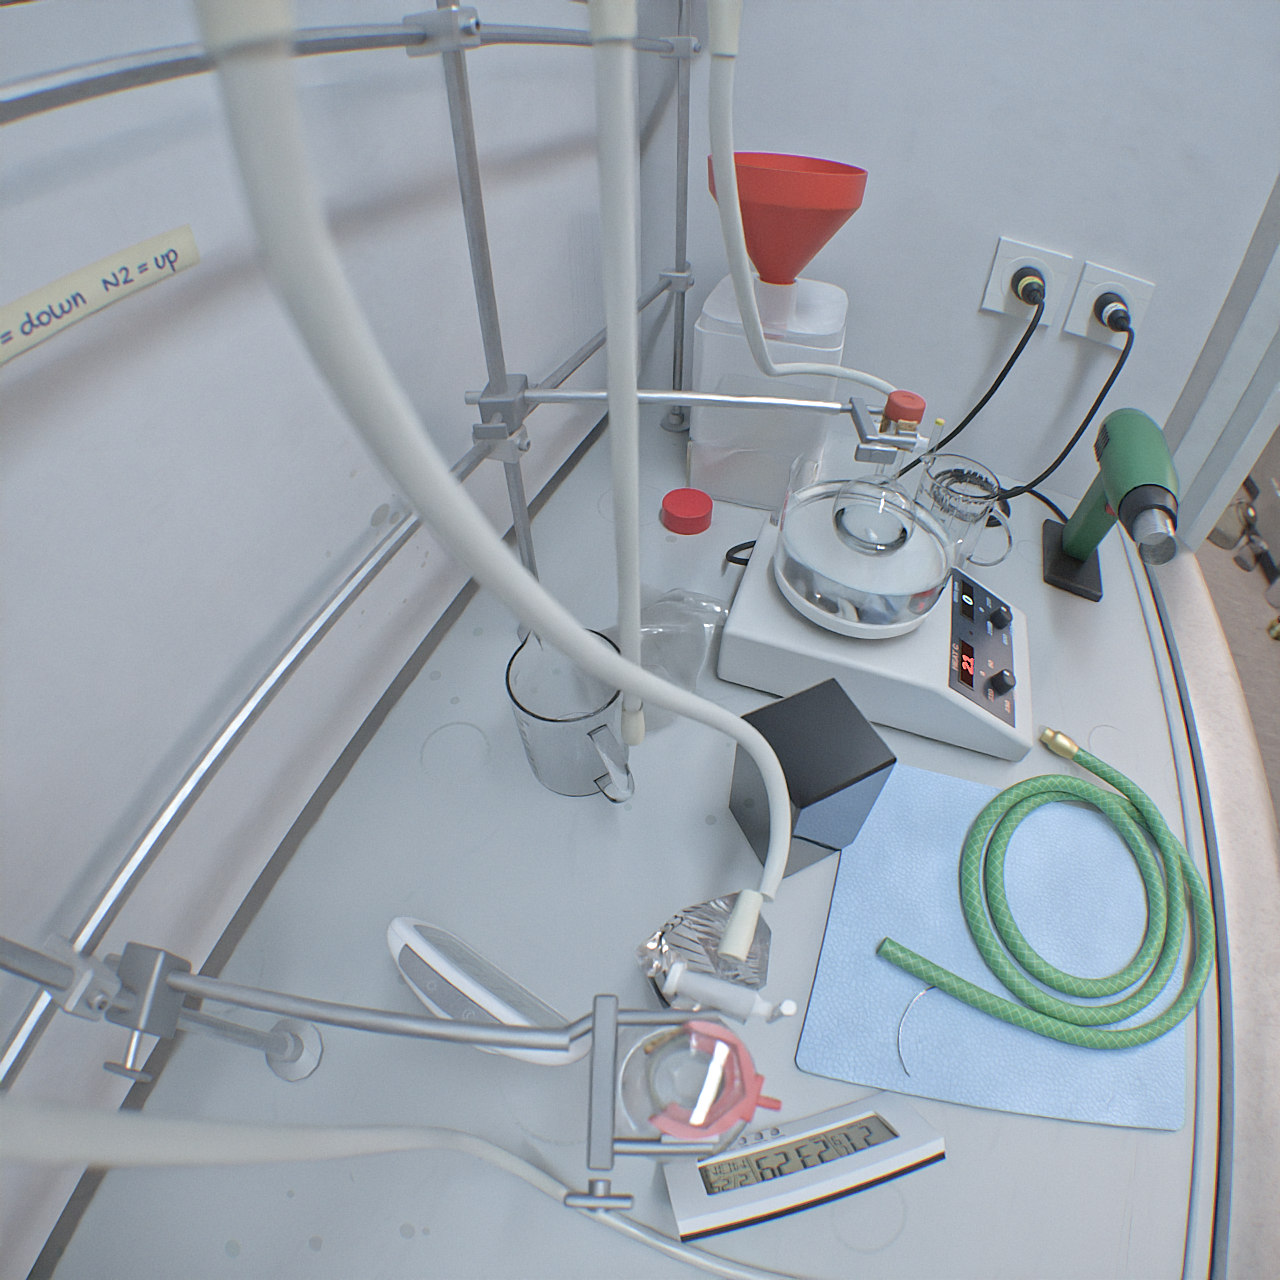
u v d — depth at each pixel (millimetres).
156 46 149
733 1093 186
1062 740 459
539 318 519
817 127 524
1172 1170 253
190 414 243
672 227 668
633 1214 280
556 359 574
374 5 227
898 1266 249
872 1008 351
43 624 199
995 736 445
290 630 352
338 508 364
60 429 185
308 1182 282
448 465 464
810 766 339
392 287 340
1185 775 440
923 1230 261
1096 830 419
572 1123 316
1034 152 455
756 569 517
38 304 157
